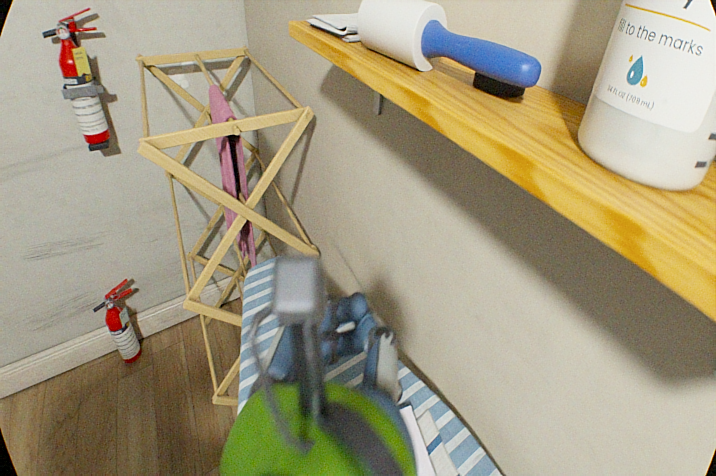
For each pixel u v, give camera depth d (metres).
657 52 0.163
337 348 0.236
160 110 1.267
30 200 1.148
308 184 1.034
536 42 0.326
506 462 0.494
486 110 0.264
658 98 0.168
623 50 0.180
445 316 0.554
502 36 0.357
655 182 0.182
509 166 0.219
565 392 0.379
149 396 1.415
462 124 0.248
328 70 0.747
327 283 1.072
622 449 0.332
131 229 1.389
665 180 0.179
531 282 0.391
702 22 0.145
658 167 0.178
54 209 1.202
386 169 0.621
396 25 0.326
